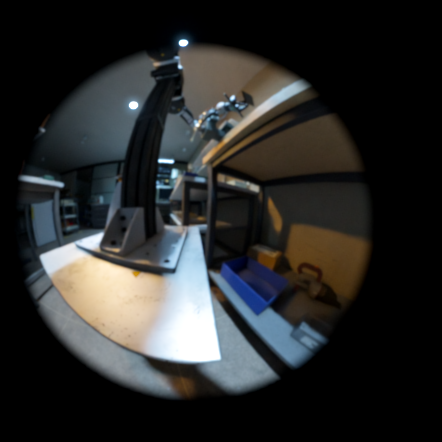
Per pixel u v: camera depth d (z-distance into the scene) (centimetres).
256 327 13.7
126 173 14.1
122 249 9.6
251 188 76.2
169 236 20.2
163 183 270.3
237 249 97.6
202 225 62.6
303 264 21.9
